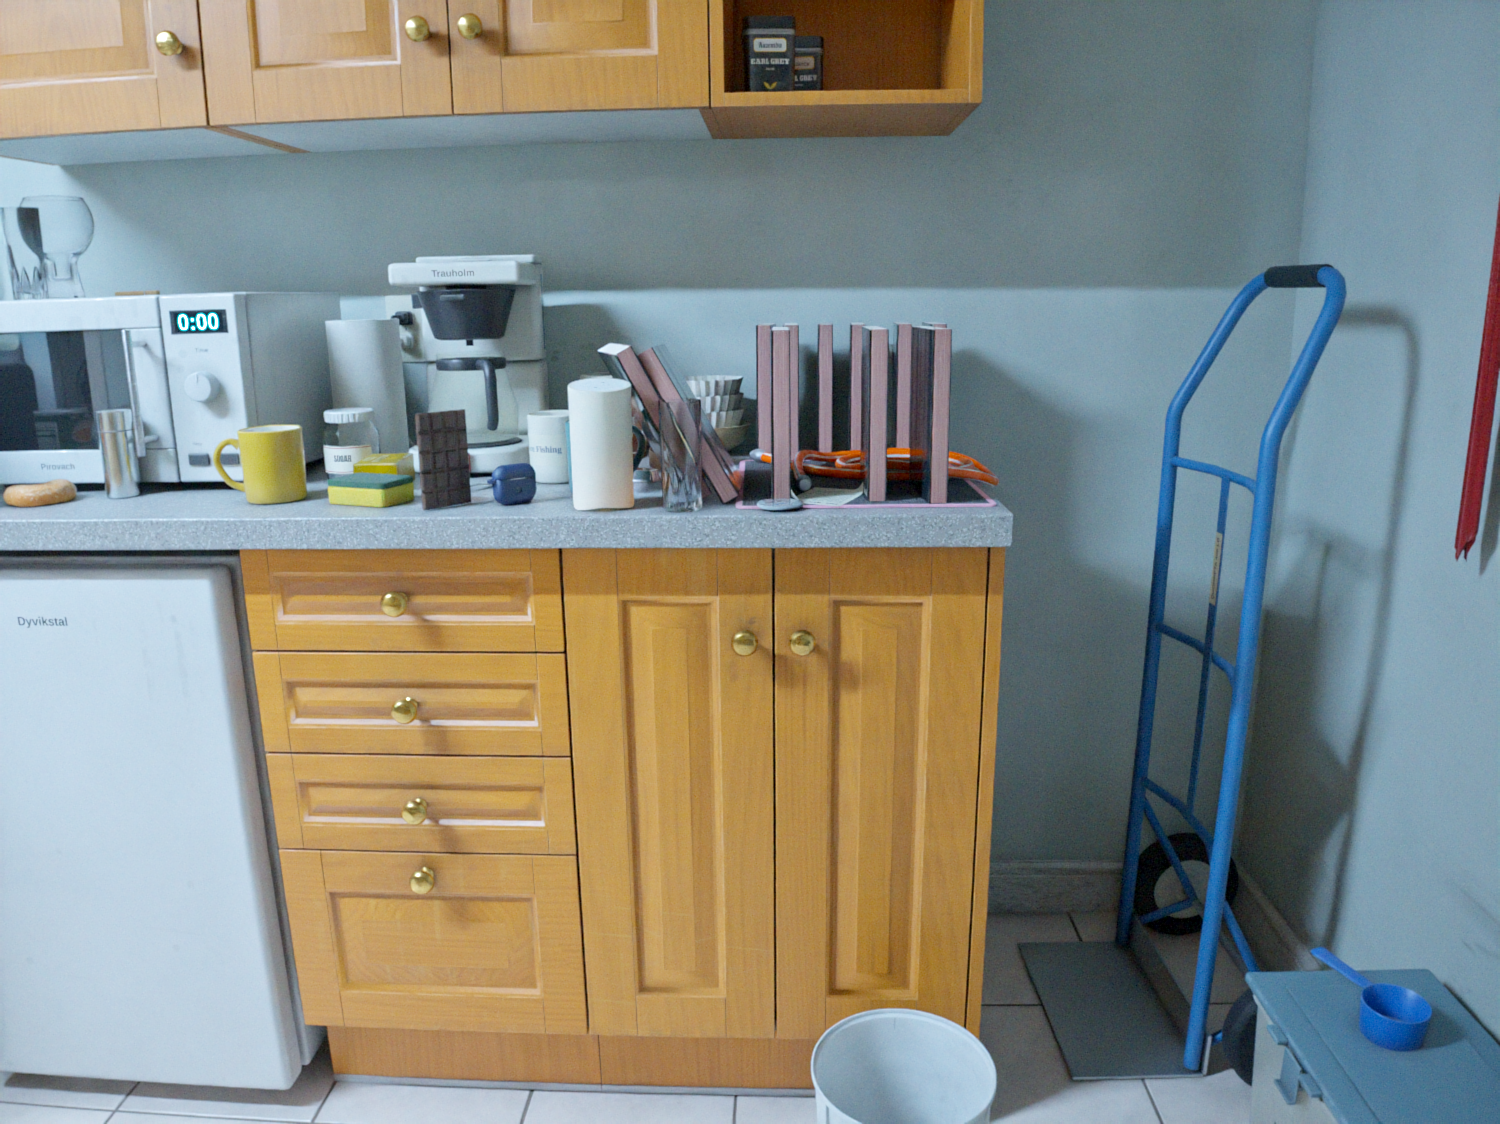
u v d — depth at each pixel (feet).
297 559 4.410
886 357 4.213
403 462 4.867
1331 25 5.320
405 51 4.726
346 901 4.802
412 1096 5.164
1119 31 5.539
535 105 4.760
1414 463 4.688
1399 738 4.806
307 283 6.029
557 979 4.823
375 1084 5.245
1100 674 6.367
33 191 5.967
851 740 4.504
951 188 5.765
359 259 5.986
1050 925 6.553
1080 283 5.851
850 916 4.696
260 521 4.241
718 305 5.964
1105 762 6.496
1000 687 6.412
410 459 5.001
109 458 4.679
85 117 4.846
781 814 4.582
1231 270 5.797
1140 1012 5.677
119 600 4.442
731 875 4.660
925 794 4.533
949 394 4.189
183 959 4.845
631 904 4.718
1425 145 4.539
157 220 5.979
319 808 4.688
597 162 5.812
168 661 4.497
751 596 4.362
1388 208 4.856
